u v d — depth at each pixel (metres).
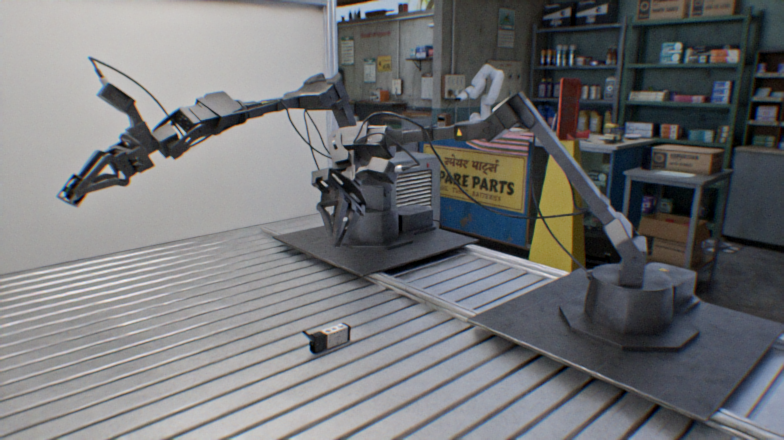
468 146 4.131
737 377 0.715
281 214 1.643
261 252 1.337
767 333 0.840
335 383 0.756
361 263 1.177
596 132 5.101
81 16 1.190
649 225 3.345
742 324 0.873
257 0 1.460
